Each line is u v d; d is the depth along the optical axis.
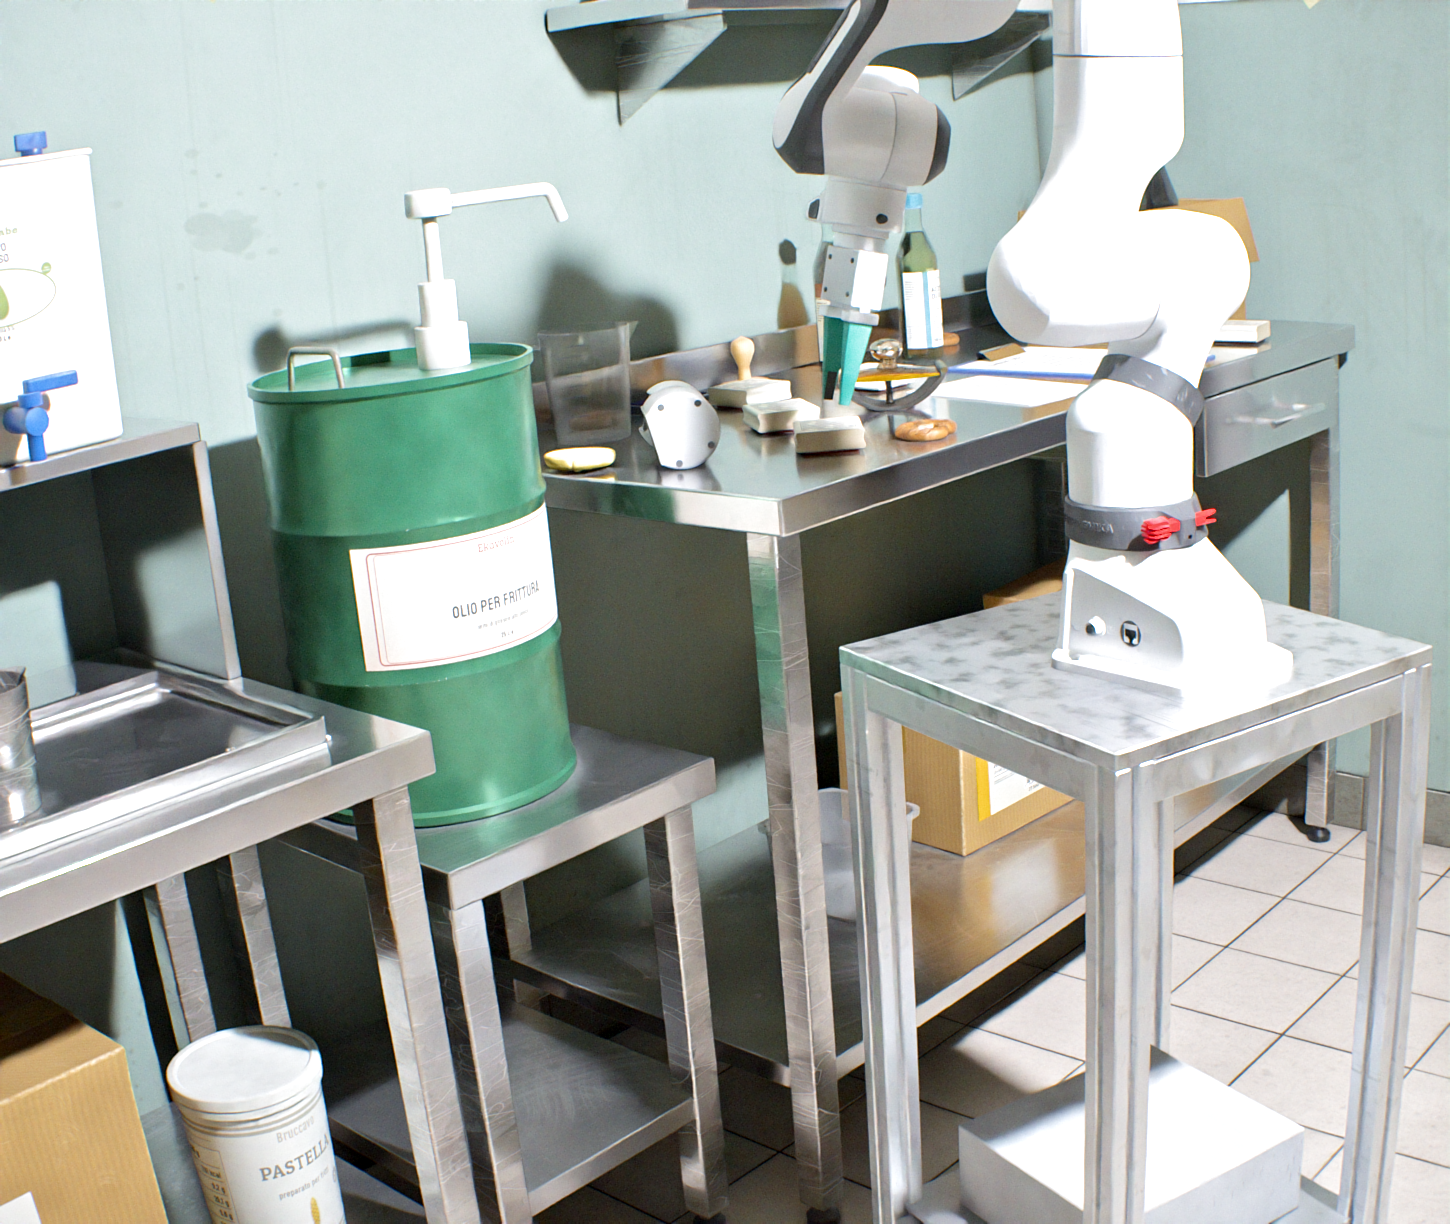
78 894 1.307
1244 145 2.801
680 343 2.497
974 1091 2.313
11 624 1.820
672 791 1.850
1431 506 2.744
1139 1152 1.468
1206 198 2.878
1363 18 2.587
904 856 1.719
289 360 1.729
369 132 2.067
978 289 2.951
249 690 1.705
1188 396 1.499
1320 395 2.652
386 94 2.076
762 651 1.852
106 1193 1.513
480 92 2.178
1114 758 1.352
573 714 2.445
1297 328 2.700
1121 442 1.497
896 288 2.831
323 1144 1.674
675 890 1.912
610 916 2.426
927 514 2.967
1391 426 2.758
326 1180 1.678
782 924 1.940
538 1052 2.114
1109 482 1.512
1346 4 2.600
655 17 2.149
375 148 2.077
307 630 1.740
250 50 1.928
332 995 2.202
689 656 2.596
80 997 1.933
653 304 2.449
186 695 1.673
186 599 1.762
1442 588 2.767
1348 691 1.477
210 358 1.957
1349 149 2.673
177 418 1.938
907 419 2.135
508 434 1.722
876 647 1.666
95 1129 1.500
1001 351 2.548
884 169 1.807
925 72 2.816
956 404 2.213
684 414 1.926
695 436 1.934
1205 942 2.656
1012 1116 1.793
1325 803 2.923
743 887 2.483
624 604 2.487
